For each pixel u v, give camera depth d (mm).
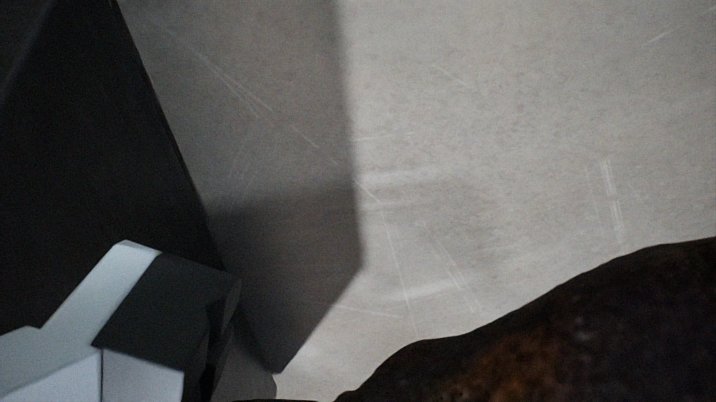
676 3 171
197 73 197
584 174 229
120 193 174
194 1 176
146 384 61
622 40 182
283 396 420
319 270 289
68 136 147
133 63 185
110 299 64
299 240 270
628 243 264
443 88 199
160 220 203
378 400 60
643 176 229
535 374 51
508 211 249
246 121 213
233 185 241
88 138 156
